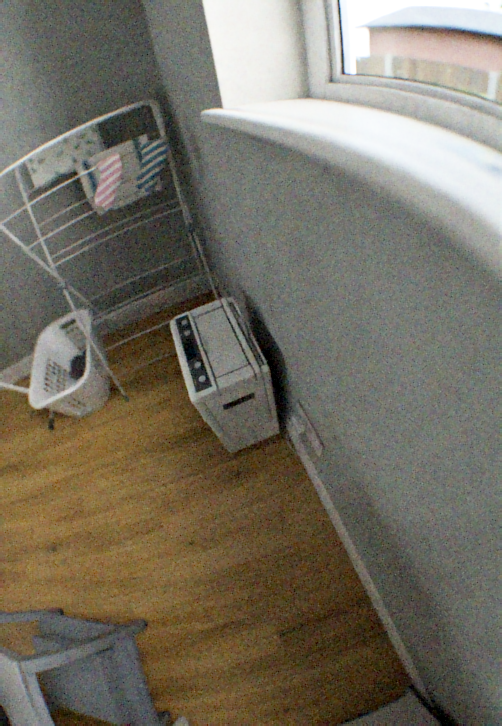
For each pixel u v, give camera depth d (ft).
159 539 2.933
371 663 1.783
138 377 4.346
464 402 0.551
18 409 4.299
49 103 1.792
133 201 3.439
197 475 3.371
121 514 3.135
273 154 0.936
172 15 0.890
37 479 3.466
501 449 0.457
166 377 4.277
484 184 0.306
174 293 5.010
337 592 2.389
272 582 2.553
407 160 0.356
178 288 4.962
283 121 0.619
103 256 3.887
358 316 0.914
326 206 0.795
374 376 0.962
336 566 2.566
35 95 1.597
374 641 1.953
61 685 1.135
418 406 0.752
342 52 0.823
